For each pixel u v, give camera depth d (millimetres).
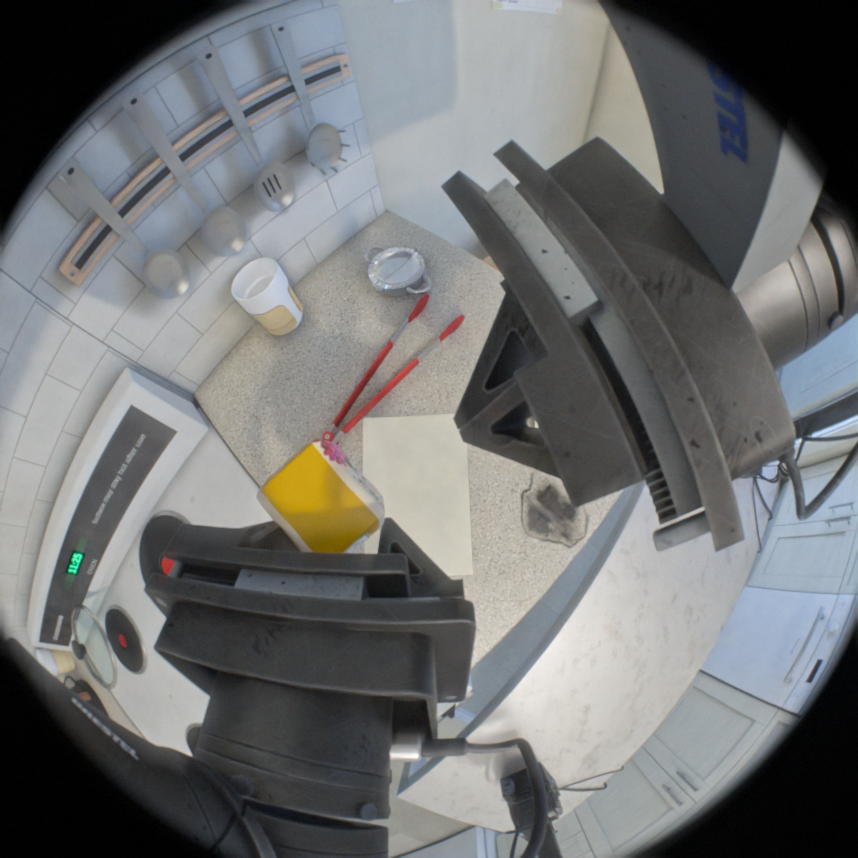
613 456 61
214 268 402
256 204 378
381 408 497
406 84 363
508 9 255
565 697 501
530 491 455
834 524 622
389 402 498
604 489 63
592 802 703
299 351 530
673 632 507
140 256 286
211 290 425
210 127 217
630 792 617
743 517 545
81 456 330
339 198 485
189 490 496
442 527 451
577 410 65
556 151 858
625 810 534
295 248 501
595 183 57
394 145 474
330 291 554
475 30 297
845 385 672
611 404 61
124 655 414
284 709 60
